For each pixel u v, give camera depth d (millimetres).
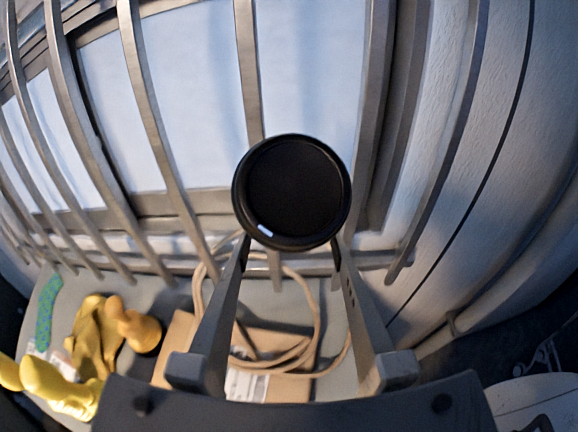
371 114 209
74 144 292
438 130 281
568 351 823
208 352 73
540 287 863
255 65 177
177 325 400
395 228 420
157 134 216
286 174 126
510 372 950
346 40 265
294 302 464
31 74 178
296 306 458
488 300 574
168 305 453
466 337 1221
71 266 430
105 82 273
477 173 330
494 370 1004
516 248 509
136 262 419
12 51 89
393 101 298
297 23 250
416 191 359
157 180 422
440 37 193
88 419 225
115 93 291
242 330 400
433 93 245
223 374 85
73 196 279
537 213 405
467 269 556
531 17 127
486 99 239
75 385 181
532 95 215
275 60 287
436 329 970
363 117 212
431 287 610
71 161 326
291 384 334
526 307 1135
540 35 140
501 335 1164
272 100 329
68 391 155
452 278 584
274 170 125
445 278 579
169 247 449
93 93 281
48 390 119
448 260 512
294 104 334
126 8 120
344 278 126
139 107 192
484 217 407
